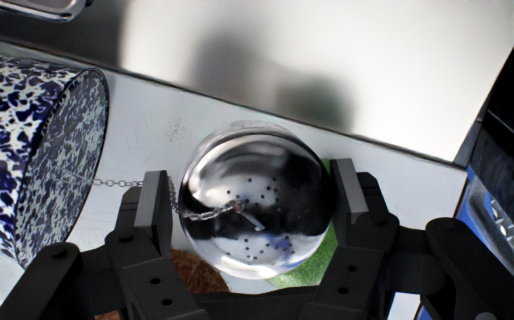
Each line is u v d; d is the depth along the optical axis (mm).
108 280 194
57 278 181
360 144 556
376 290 177
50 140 450
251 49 521
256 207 214
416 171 558
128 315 198
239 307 169
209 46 527
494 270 174
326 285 165
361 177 231
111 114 563
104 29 533
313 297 162
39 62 480
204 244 222
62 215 520
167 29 523
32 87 448
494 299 164
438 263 191
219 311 168
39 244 489
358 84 525
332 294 162
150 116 561
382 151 556
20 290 177
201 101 556
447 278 193
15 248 444
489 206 1582
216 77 545
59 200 504
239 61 531
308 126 557
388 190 564
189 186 223
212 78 546
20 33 550
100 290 195
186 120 560
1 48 555
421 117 534
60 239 532
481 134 654
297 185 217
